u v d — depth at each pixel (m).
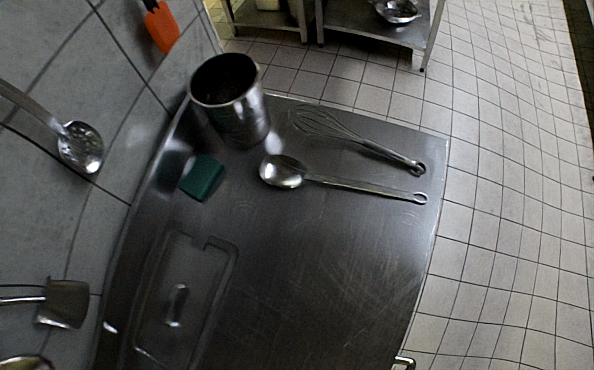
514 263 1.261
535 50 1.776
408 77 1.729
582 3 1.940
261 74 1.838
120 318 0.489
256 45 1.943
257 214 0.577
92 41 0.307
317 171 0.595
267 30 1.992
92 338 0.432
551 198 1.342
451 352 1.158
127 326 0.517
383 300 0.498
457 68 1.734
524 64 1.726
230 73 0.563
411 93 1.685
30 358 0.280
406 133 0.605
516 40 1.829
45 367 0.289
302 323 0.499
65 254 0.361
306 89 1.759
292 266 0.537
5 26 0.204
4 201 0.242
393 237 0.535
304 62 1.839
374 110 1.664
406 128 0.609
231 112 0.493
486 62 1.745
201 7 0.525
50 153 0.302
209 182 0.587
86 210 0.405
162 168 0.549
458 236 1.369
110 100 0.398
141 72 0.446
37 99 0.254
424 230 0.533
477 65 1.737
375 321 0.486
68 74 0.289
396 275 0.511
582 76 1.637
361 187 0.562
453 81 1.696
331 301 0.508
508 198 1.394
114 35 0.346
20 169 0.255
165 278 0.549
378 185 0.562
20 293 0.277
